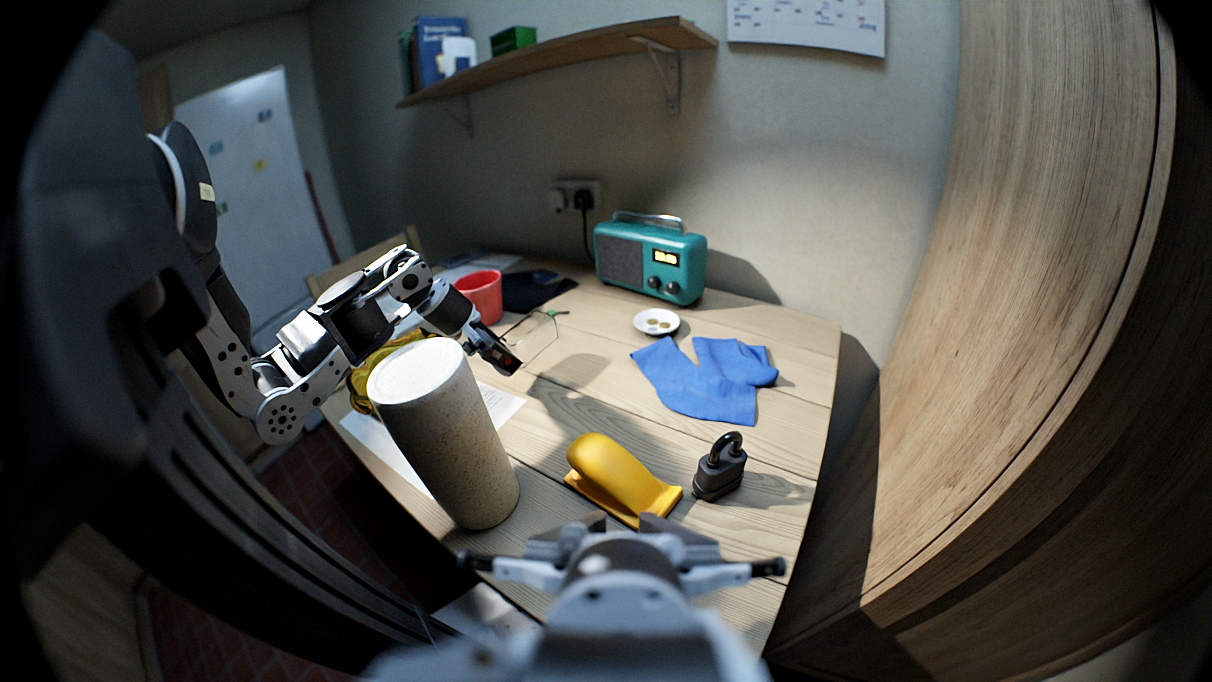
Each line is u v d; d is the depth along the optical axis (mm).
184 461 71
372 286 2001
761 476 424
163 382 70
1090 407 105
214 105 490
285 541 128
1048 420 141
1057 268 141
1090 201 88
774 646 629
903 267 583
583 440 407
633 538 156
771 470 429
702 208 752
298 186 1033
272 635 104
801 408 512
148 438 51
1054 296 146
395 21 716
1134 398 75
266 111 720
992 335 249
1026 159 166
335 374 289
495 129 871
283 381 251
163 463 56
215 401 955
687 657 66
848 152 519
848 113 472
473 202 1096
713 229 770
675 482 425
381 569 982
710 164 679
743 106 566
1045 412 146
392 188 1289
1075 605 149
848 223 602
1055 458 136
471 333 419
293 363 252
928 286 486
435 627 285
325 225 1565
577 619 106
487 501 351
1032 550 178
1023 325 192
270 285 1082
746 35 458
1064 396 127
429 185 1155
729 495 406
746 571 165
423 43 591
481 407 320
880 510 442
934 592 269
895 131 442
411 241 1024
